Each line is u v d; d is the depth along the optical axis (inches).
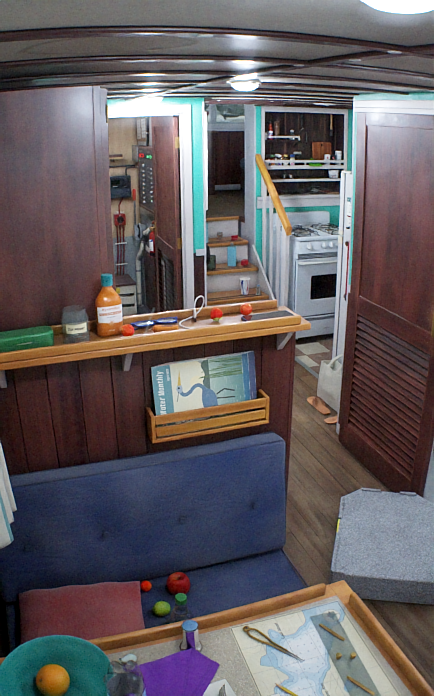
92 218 61.29
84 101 56.76
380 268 113.36
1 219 58.15
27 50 42.06
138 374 65.91
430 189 95.05
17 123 55.34
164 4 28.47
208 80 84.13
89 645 44.17
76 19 31.16
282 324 64.52
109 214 62.21
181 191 156.22
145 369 65.98
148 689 43.26
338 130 206.34
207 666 46.21
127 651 47.84
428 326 101.31
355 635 48.92
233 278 202.90
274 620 51.35
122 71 66.32
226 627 50.72
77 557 65.70
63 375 63.06
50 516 63.47
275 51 49.64
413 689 42.40
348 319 127.12
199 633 50.04
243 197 266.15
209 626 50.68
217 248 207.10
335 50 47.17
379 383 118.77
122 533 67.29
